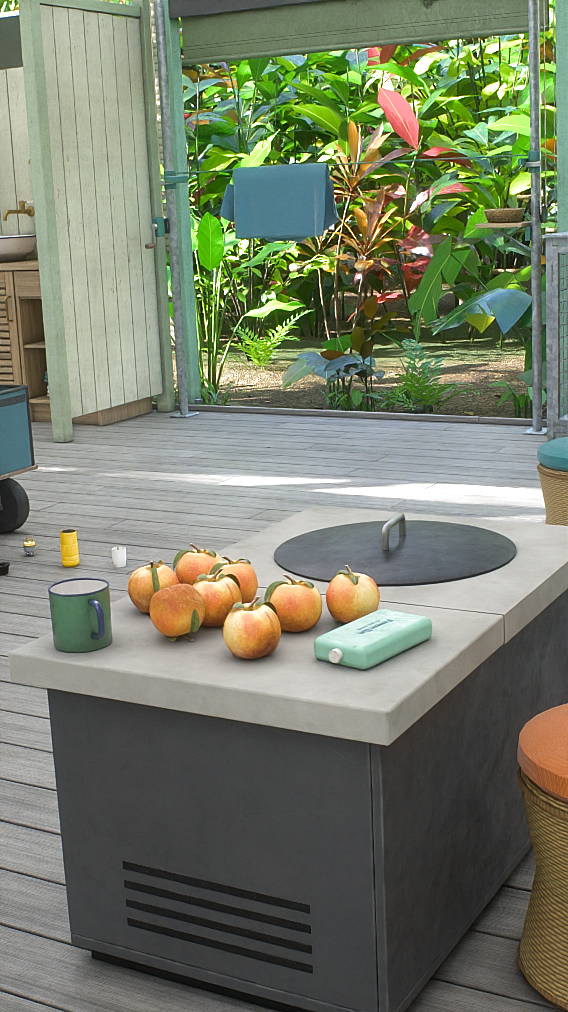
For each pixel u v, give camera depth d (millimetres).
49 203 6109
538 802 1807
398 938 1778
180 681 1759
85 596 1860
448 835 1910
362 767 1701
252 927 1845
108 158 6504
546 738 1848
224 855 1840
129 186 6669
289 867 1792
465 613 1971
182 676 1769
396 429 6287
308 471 5456
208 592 1934
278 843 1791
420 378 7588
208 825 1842
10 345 7520
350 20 6262
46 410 6932
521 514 4605
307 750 1736
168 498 5094
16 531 4697
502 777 2096
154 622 1895
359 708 1638
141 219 6778
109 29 6434
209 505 4950
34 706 3071
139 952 1959
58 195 6197
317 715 1668
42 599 3888
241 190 6390
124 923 1959
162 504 5001
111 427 6703
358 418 6627
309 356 7749
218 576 1969
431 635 1864
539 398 6006
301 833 1770
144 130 6744
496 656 2031
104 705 1884
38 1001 1937
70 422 6359
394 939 1766
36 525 4769
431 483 5138
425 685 1715
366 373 7504
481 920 2094
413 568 2172
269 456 5796
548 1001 1876
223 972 1889
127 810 1907
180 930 1910
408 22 6132
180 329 6831
